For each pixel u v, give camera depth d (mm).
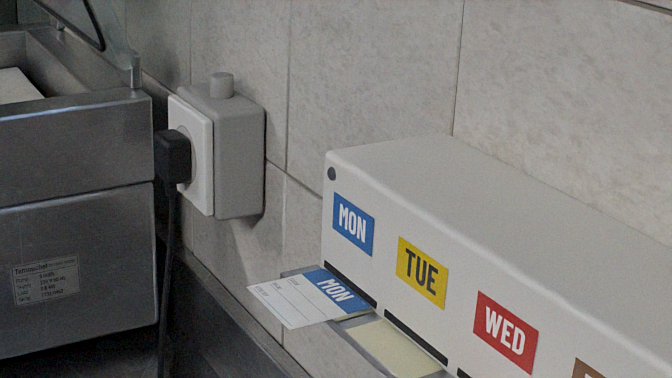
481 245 389
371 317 465
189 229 944
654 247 394
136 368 891
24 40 1098
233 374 849
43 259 838
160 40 929
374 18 577
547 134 458
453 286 407
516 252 383
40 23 1128
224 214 745
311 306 469
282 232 748
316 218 692
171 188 756
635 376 316
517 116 475
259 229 787
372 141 605
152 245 899
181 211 956
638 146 405
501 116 487
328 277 499
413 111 558
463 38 503
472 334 400
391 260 449
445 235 406
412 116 560
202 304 890
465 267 397
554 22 439
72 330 882
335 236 495
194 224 928
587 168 437
